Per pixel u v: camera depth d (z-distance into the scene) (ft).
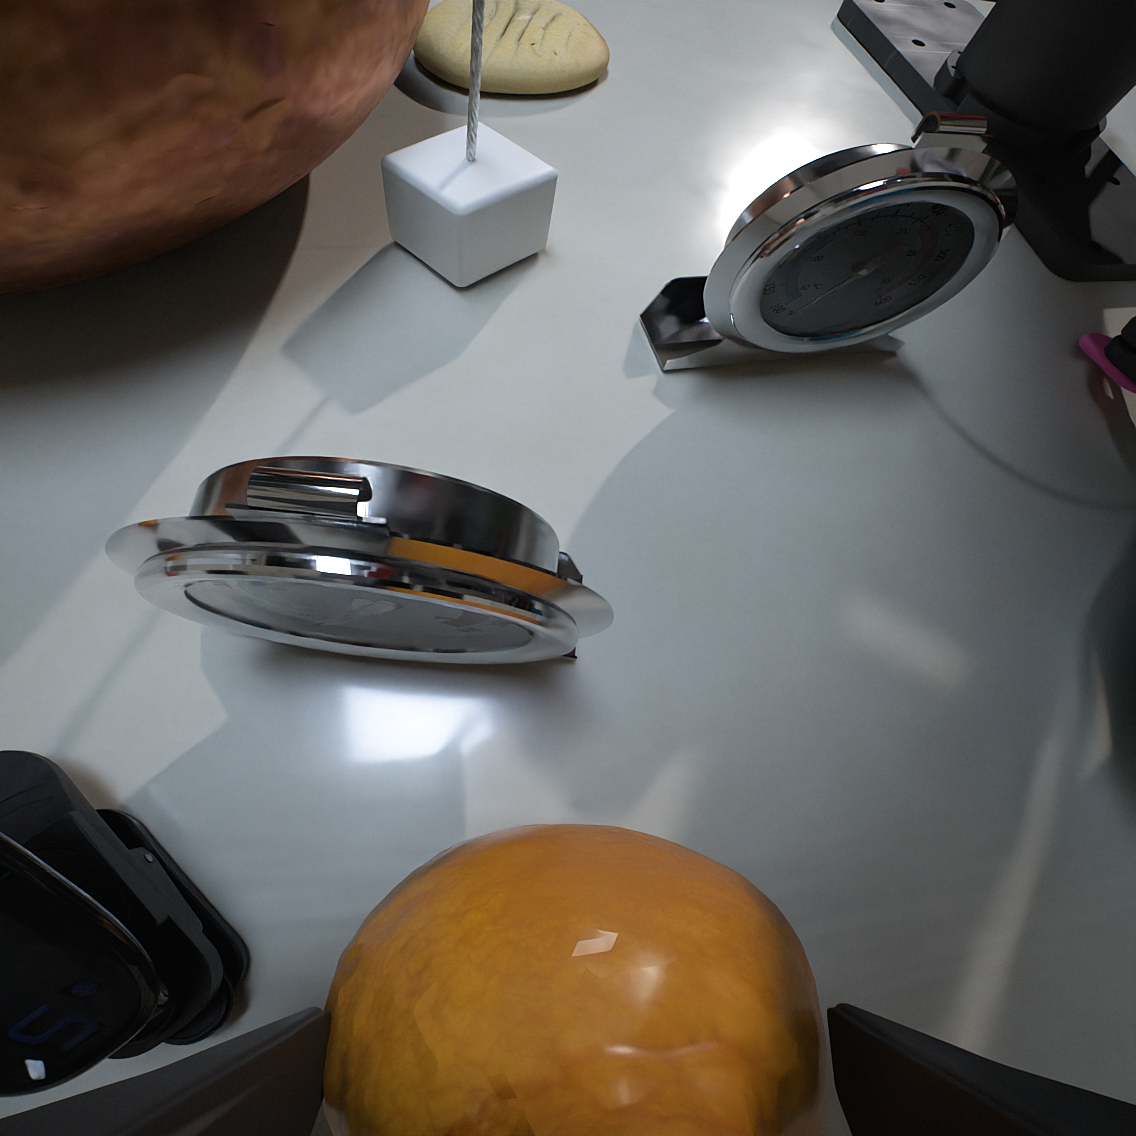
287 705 0.436
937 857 0.451
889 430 0.583
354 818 0.416
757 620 0.501
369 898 0.398
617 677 0.472
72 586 0.444
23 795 0.344
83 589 0.444
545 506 0.513
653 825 0.438
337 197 0.608
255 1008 0.364
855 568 0.527
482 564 0.243
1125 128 0.879
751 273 0.430
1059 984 0.425
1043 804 0.474
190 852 0.393
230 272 0.559
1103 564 0.564
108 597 0.445
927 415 0.596
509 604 0.260
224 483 0.269
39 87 0.282
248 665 0.442
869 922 0.428
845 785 0.463
